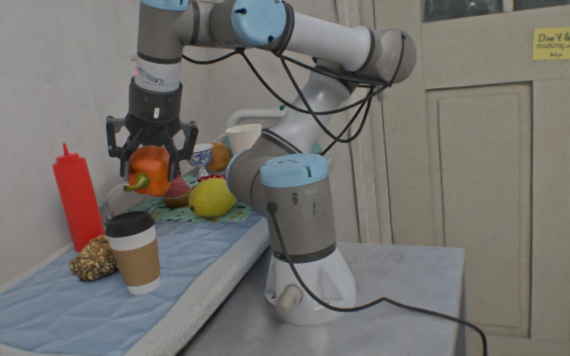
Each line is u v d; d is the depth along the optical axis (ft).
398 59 2.196
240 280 2.383
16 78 2.786
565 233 4.215
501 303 4.625
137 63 2.212
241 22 1.830
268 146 2.386
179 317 1.968
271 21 1.873
